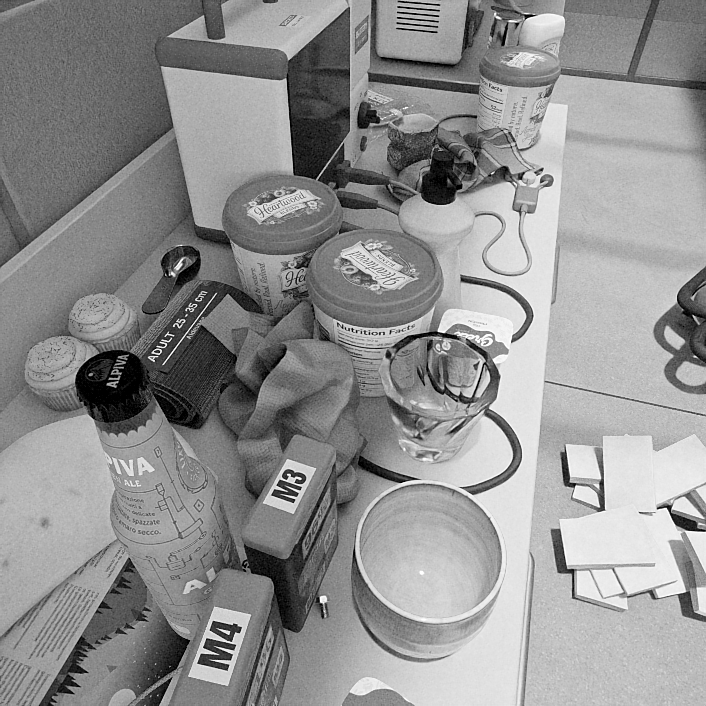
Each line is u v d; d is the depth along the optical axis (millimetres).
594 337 1829
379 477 456
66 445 413
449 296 543
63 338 494
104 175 602
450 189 477
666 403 1636
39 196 524
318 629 374
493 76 791
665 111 3104
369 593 310
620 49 3318
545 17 862
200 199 636
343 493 408
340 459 423
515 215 735
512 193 774
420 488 353
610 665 1148
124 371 224
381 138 890
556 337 1828
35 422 492
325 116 642
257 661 268
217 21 522
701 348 1548
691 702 1103
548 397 1649
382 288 448
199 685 243
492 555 340
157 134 676
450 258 520
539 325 586
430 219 487
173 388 456
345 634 372
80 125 555
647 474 1314
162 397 498
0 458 408
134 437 236
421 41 1091
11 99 474
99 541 394
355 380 459
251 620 262
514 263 661
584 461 1426
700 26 3138
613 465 1362
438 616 371
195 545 285
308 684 351
